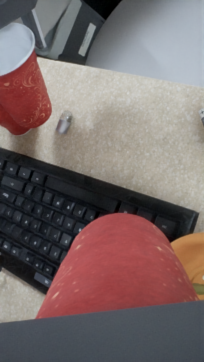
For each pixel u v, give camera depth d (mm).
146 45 786
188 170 430
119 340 50
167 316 55
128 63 813
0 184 594
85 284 125
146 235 168
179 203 430
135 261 138
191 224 404
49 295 137
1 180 594
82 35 1417
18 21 785
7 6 391
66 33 1358
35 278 510
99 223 186
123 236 161
